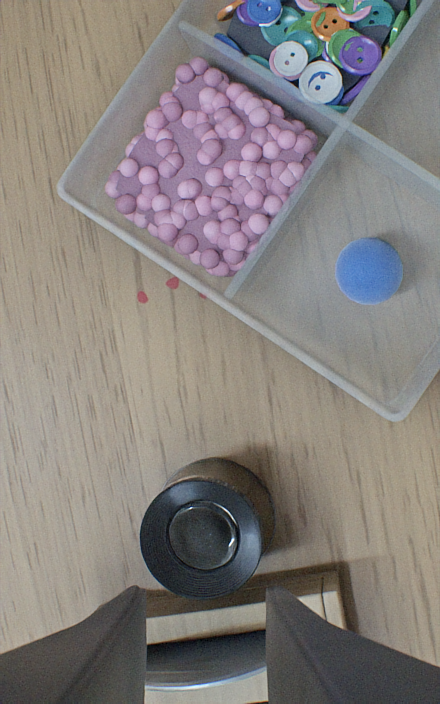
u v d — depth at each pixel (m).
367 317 0.289
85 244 0.301
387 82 0.287
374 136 0.288
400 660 0.095
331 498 0.291
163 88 0.297
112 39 0.299
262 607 0.268
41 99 0.303
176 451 0.297
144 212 0.282
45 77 0.302
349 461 0.290
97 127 0.300
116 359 0.300
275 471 0.293
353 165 0.289
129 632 0.119
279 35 0.278
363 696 0.083
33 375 0.304
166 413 0.298
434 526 0.286
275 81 0.281
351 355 0.290
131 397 0.299
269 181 0.275
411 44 0.286
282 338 0.292
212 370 0.296
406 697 0.082
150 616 0.274
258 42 0.279
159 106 0.286
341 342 0.290
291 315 0.292
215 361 0.295
